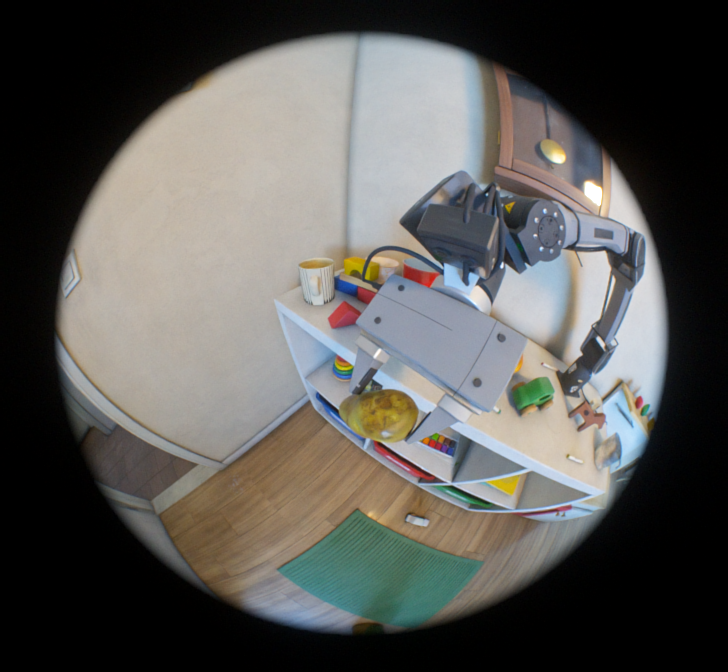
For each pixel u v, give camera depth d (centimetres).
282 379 74.2
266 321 54.5
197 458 40.9
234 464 61.2
